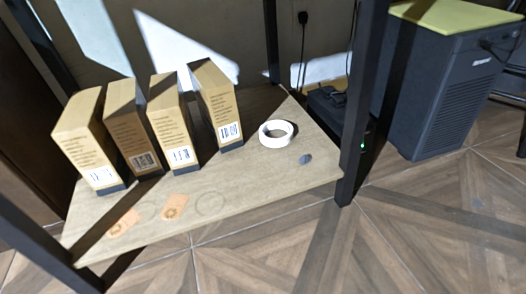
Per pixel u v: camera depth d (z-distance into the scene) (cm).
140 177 70.2
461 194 75.5
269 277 63.2
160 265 68.0
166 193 67.4
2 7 70.7
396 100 83.6
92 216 64.0
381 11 42.3
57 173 75.3
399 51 77.0
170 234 59.3
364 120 56.6
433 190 77.4
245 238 71.6
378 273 61.5
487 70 67.4
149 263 68.7
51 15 74.8
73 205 67.2
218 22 90.3
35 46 72.4
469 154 86.8
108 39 82.7
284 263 65.4
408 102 78.8
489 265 60.6
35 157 68.1
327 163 70.1
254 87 105.1
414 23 69.4
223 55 97.8
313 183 65.5
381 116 93.1
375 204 75.7
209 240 72.2
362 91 51.4
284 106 92.7
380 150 92.1
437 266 61.4
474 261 61.5
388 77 84.4
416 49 71.0
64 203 74.4
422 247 65.1
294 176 67.7
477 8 69.6
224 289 62.1
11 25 73.4
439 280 59.1
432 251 64.1
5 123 61.4
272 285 61.8
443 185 78.4
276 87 103.5
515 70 104.9
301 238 70.1
